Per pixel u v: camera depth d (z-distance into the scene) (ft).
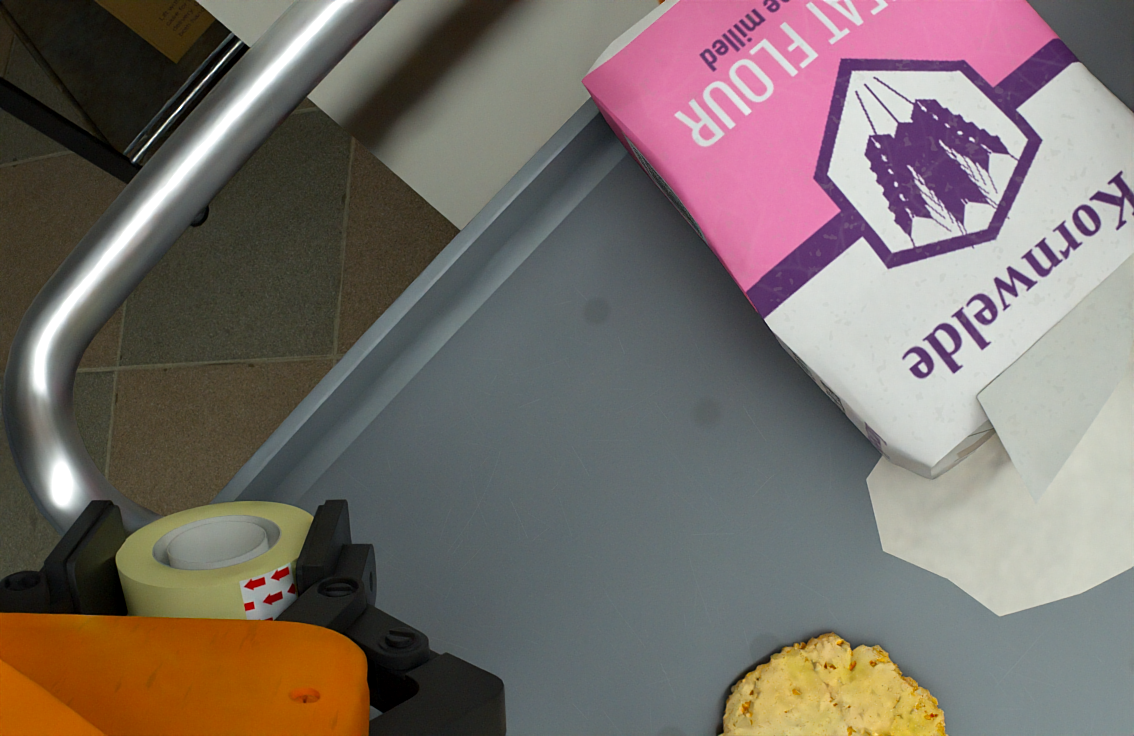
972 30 0.979
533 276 1.227
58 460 1.019
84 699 0.623
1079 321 0.933
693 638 1.088
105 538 0.932
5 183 5.365
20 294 5.149
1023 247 0.952
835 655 1.019
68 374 1.070
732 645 1.076
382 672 0.789
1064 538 0.972
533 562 1.152
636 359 1.172
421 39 1.622
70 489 1.018
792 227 0.990
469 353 1.227
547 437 1.180
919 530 1.033
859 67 0.985
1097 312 0.928
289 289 4.678
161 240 1.064
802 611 1.064
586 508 1.150
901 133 0.975
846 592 1.056
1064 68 0.955
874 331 0.970
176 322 4.816
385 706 0.799
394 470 1.221
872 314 0.971
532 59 1.839
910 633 1.029
